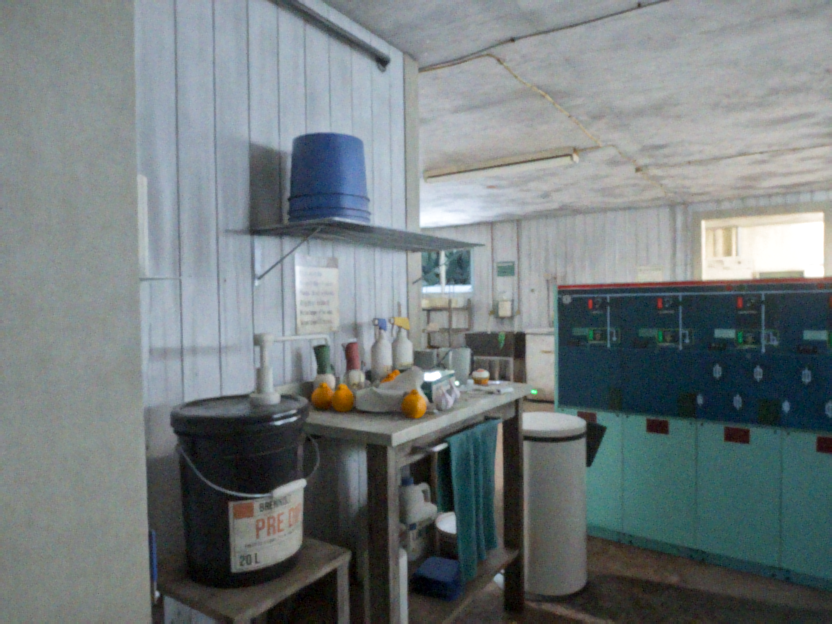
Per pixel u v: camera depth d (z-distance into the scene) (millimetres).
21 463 590
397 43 2231
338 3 1921
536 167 4003
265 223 1690
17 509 587
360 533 1839
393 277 2251
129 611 689
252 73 1646
